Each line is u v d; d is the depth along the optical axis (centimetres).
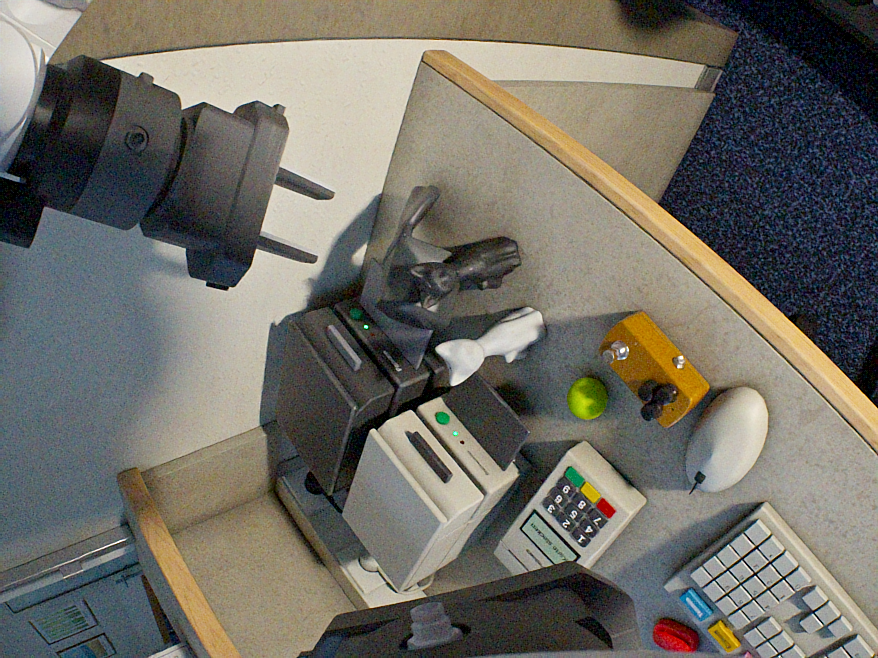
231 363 76.7
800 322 103.5
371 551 71.8
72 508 73.3
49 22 28.7
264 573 92.4
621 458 56.4
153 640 485.4
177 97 32.3
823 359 40.7
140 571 336.4
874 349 96.4
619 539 59.0
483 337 56.8
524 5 63.6
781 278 108.7
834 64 88.0
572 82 80.3
